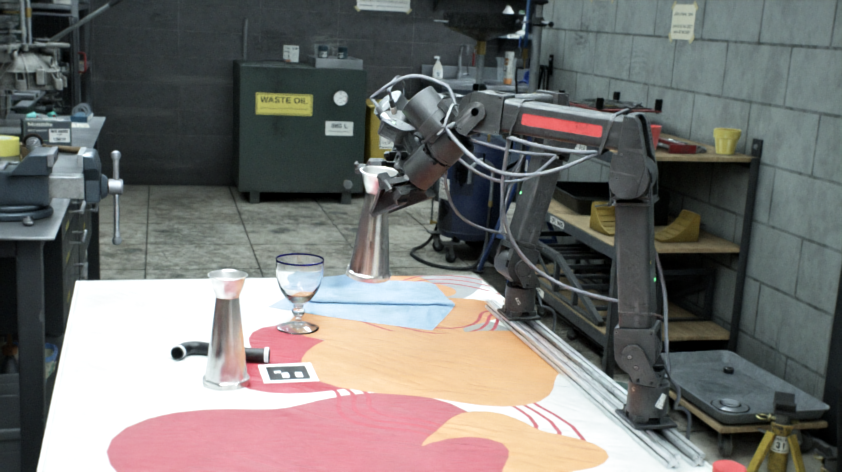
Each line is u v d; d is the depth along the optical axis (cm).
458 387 175.8
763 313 407.7
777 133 399.0
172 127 800.7
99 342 189.3
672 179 478.5
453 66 838.3
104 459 142.0
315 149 755.1
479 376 181.7
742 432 377.0
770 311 403.1
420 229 696.5
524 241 206.3
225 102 805.8
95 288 223.7
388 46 825.8
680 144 412.3
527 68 856.4
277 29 803.1
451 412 164.6
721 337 423.6
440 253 630.0
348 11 812.7
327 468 142.5
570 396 174.5
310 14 806.4
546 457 149.8
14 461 251.0
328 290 228.8
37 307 229.7
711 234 441.2
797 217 386.5
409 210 761.0
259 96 737.7
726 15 434.8
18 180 239.5
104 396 164.1
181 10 784.0
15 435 248.8
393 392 171.9
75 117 423.4
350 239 655.1
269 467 141.9
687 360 406.7
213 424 155.3
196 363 180.8
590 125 153.1
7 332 281.4
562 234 500.1
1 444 249.3
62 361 178.7
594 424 163.0
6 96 405.4
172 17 783.6
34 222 238.0
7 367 294.2
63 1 671.8
